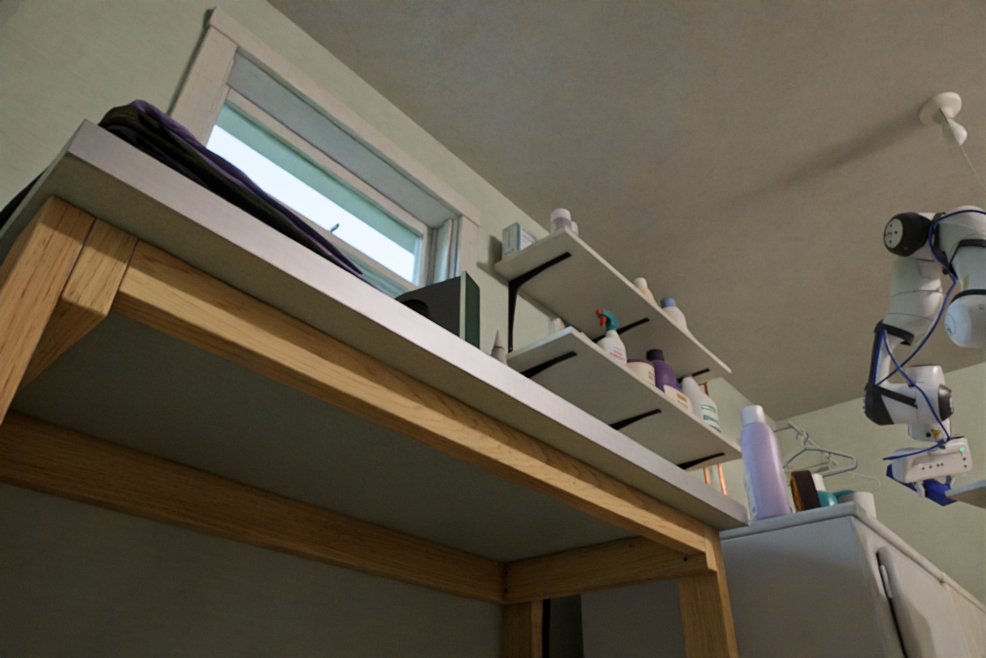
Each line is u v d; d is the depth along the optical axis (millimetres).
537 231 2408
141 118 598
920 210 2337
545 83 1924
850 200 2302
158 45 1397
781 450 3713
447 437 829
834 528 1298
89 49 1266
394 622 1337
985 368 3205
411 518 1302
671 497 1182
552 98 1968
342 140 1792
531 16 1749
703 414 2416
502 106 1995
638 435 2273
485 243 2111
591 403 2075
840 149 2111
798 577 1304
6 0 954
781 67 1864
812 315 2899
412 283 1842
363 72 1899
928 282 1554
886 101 1952
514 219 2310
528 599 1512
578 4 1718
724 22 1753
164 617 1015
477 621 1510
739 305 2843
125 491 997
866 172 2191
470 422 873
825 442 3570
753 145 2104
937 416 1490
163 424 950
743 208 2346
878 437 3401
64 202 564
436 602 1438
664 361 2360
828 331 3004
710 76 1894
